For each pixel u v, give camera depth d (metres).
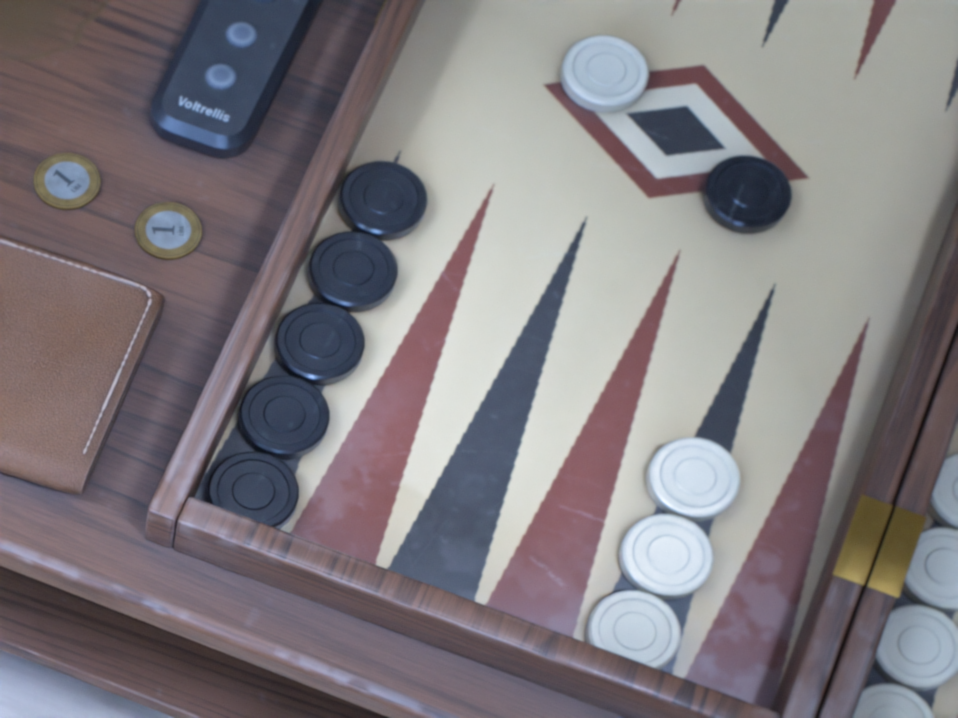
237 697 1.199
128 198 0.977
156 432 0.946
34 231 0.971
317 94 0.995
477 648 0.905
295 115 0.991
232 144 0.972
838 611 0.895
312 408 0.935
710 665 0.915
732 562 0.928
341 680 0.919
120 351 0.937
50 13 1.002
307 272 0.961
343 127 0.951
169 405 0.950
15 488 0.937
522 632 0.889
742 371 0.953
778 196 0.970
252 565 0.913
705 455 0.934
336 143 0.949
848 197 0.979
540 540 0.929
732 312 0.961
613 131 0.984
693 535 0.924
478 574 0.924
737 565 0.928
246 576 0.927
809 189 0.979
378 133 0.981
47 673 1.362
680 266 0.967
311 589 0.913
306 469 0.935
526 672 0.910
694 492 0.928
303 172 0.983
